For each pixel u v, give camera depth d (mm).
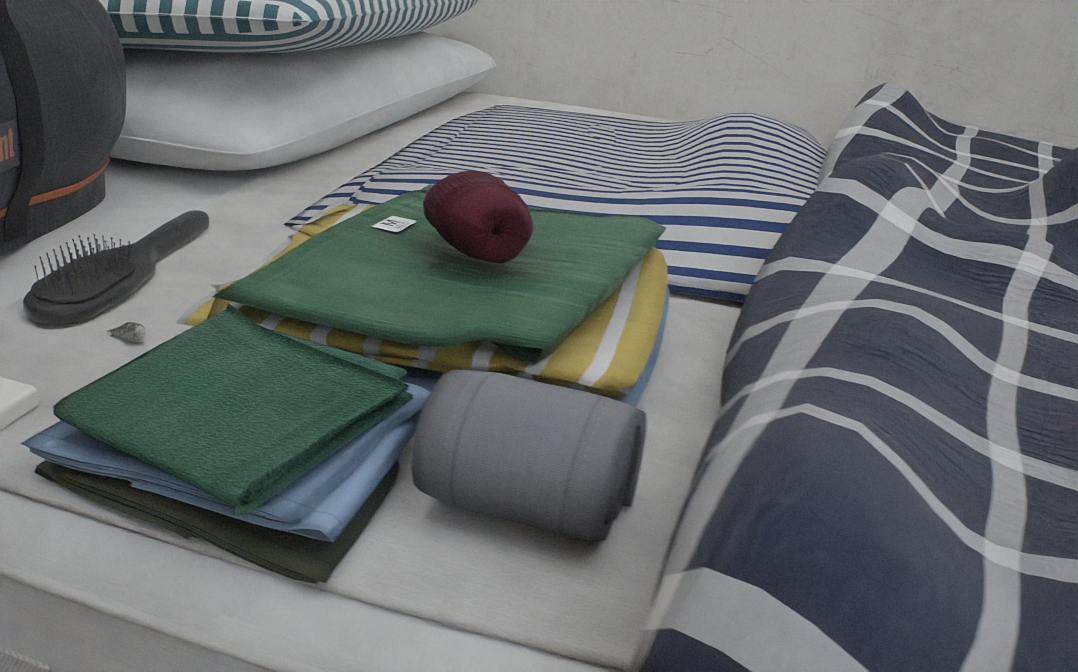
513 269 645
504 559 458
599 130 1265
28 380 567
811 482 334
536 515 446
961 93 1350
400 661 409
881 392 465
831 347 521
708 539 334
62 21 740
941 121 1279
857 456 357
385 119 1143
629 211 847
